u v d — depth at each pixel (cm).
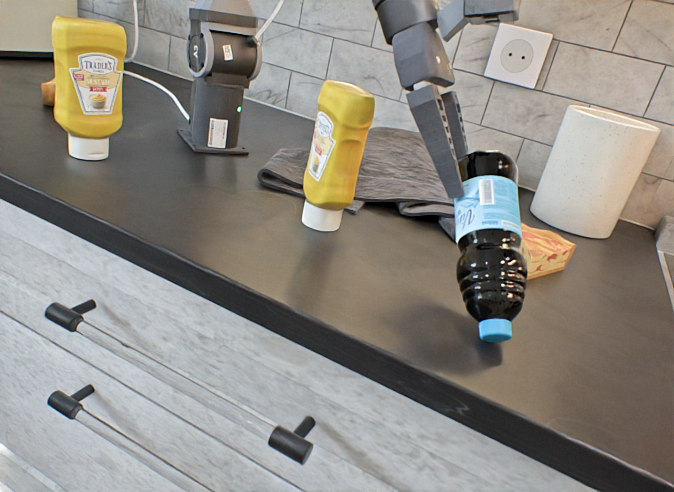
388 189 67.7
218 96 69.6
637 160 68.8
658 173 81.7
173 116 84.9
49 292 59.4
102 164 59.8
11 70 89.7
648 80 78.7
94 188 53.4
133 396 57.1
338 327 40.0
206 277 44.0
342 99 48.8
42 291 60.0
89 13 121.8
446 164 44.8
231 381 50.7
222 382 51.3
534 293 53.0
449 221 62.9
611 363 43.7
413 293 47.5
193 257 45.0
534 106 86.6
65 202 49.3
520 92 86.9
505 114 88.9
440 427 40.9
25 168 54.3
